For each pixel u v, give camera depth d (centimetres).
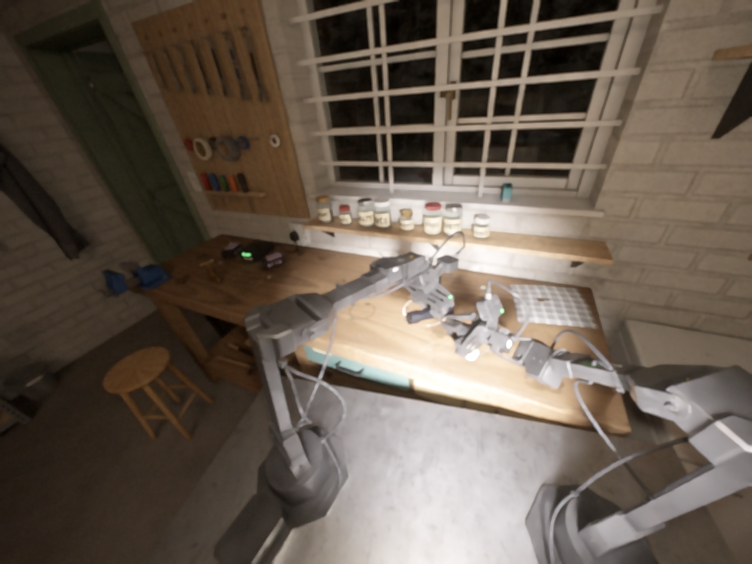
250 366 176.4
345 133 122.5
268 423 75.0
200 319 260.4
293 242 168.4
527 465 62.1
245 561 48.4
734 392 26.6
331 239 154.7
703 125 75.9
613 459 61.7
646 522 35.8
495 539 52.3
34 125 186.7
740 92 68.3
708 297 98.0
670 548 49.3
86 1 132.3
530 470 61.2
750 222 82.8
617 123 85.9
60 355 219.0
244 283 135.2
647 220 92.9
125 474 151.4
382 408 76.2
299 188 141.2
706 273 94.4
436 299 66.7
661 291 103.1
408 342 95.1
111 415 182.5
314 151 134.4
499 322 99.7
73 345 225.1
